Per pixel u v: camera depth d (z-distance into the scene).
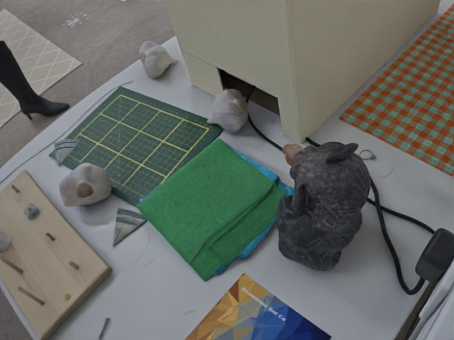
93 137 0.558
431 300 0.288
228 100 0.539
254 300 0.418
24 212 0.461
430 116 0.592
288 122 0.534
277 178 0.487
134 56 1.884
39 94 1.719
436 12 0.775
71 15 2.202
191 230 0.444
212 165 0.500
